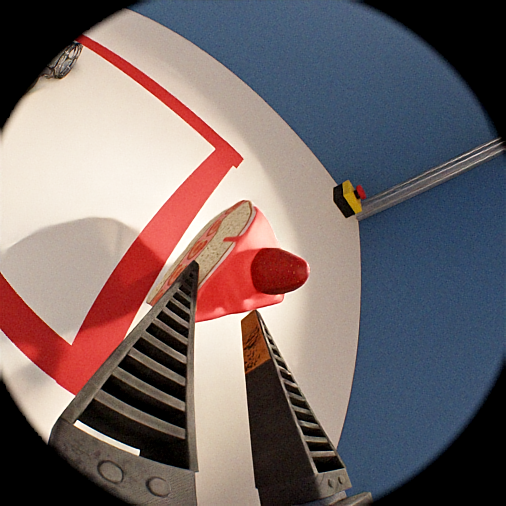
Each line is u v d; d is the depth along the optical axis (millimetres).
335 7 242
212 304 117
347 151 571
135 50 257
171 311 72
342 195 554
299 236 388
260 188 356
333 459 60
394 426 238
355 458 237
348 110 479
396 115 429
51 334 113
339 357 363
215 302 118
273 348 114
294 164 483
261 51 414
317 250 417
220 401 193
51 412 82
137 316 173
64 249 142
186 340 66
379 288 478
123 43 238
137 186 210
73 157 161
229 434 182
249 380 102
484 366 166
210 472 145
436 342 286
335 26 295
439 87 293
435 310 326
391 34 245
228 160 325
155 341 55
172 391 50
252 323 132
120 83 220
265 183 371
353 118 491
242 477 161
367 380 352
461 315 268
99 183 179
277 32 356
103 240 171
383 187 607
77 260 149
